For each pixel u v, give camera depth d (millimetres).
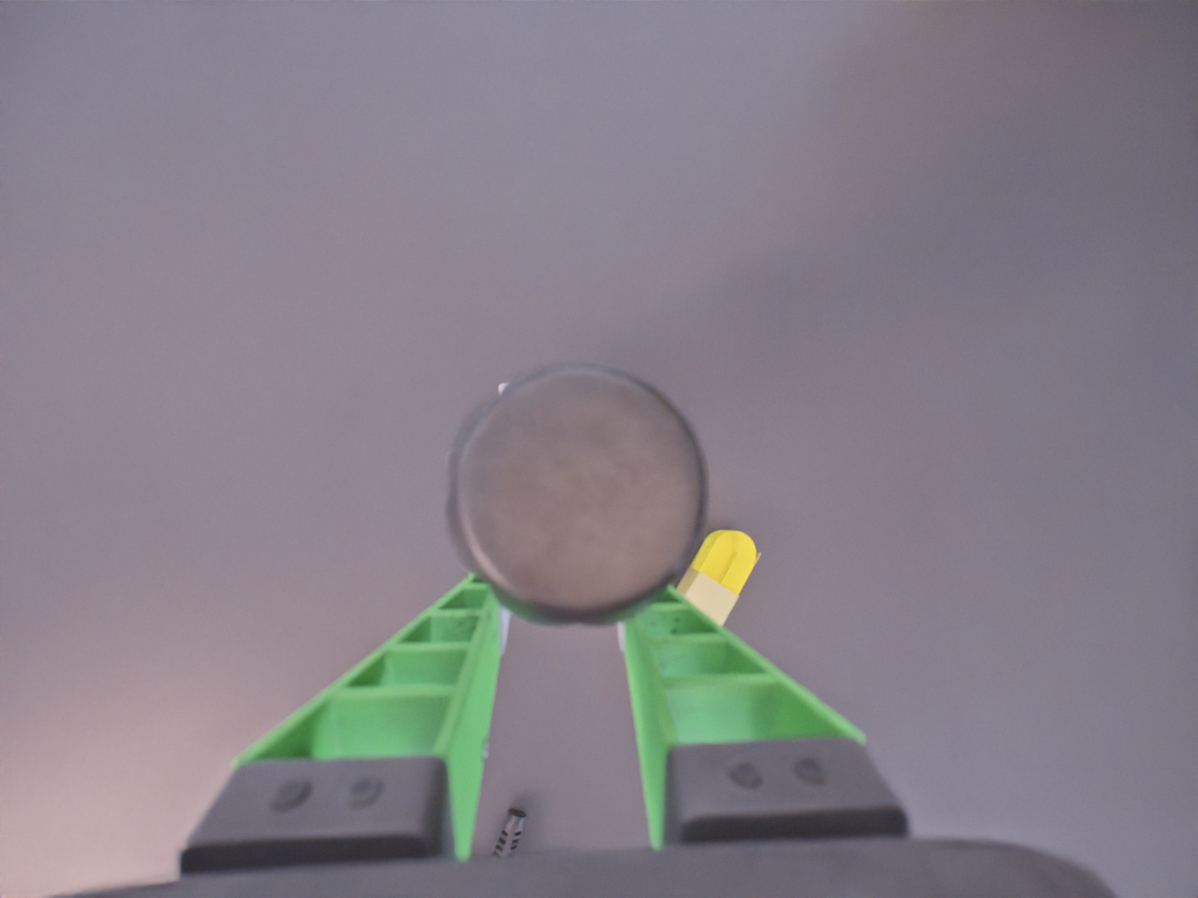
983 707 349
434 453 332
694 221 364
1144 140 404
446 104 355
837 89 384
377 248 341
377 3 358
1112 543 369
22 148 327
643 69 371
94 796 296
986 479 365
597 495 78
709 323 357
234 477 320
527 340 345
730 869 58
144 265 327
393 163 348
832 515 352
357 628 318
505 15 365
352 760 77
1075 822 347
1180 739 360
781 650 340
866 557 352
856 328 367
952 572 356
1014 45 402
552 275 351
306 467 324
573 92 365
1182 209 402
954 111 391
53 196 326
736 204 368
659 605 126
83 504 310
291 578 317
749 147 373
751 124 375
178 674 306
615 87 368
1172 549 373
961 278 378
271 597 315
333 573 320
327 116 347
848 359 364
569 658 328
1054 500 368
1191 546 375
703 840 70
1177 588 371
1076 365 380
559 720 324
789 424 356
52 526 308
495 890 55
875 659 346
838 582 348
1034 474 369
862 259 373
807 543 349
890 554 353
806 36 386
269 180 339
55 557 306
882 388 365
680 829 70
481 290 345
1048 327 381
